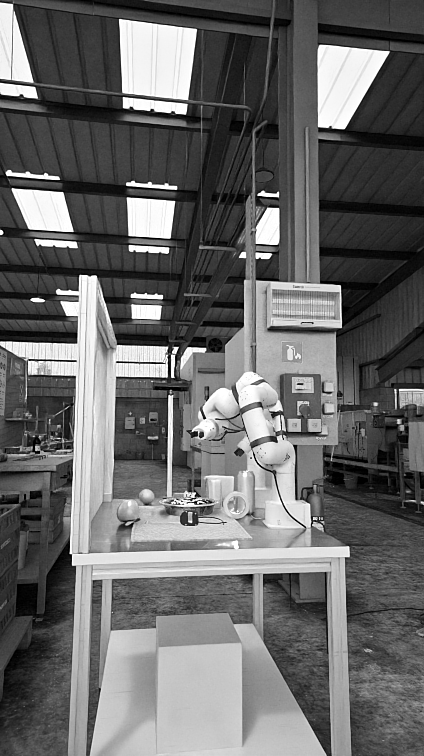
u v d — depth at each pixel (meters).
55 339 19.887
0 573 2.364
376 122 8.411
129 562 1.294
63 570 4.008
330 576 1.379
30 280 14.738
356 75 7.511
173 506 1.814
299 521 1.627
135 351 20.342
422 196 10.597
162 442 19.788
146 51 7.005
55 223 11.513
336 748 1.330
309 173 3.620
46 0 3.897
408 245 12.765
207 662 1.434
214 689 1.430
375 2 4.313
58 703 2.082
